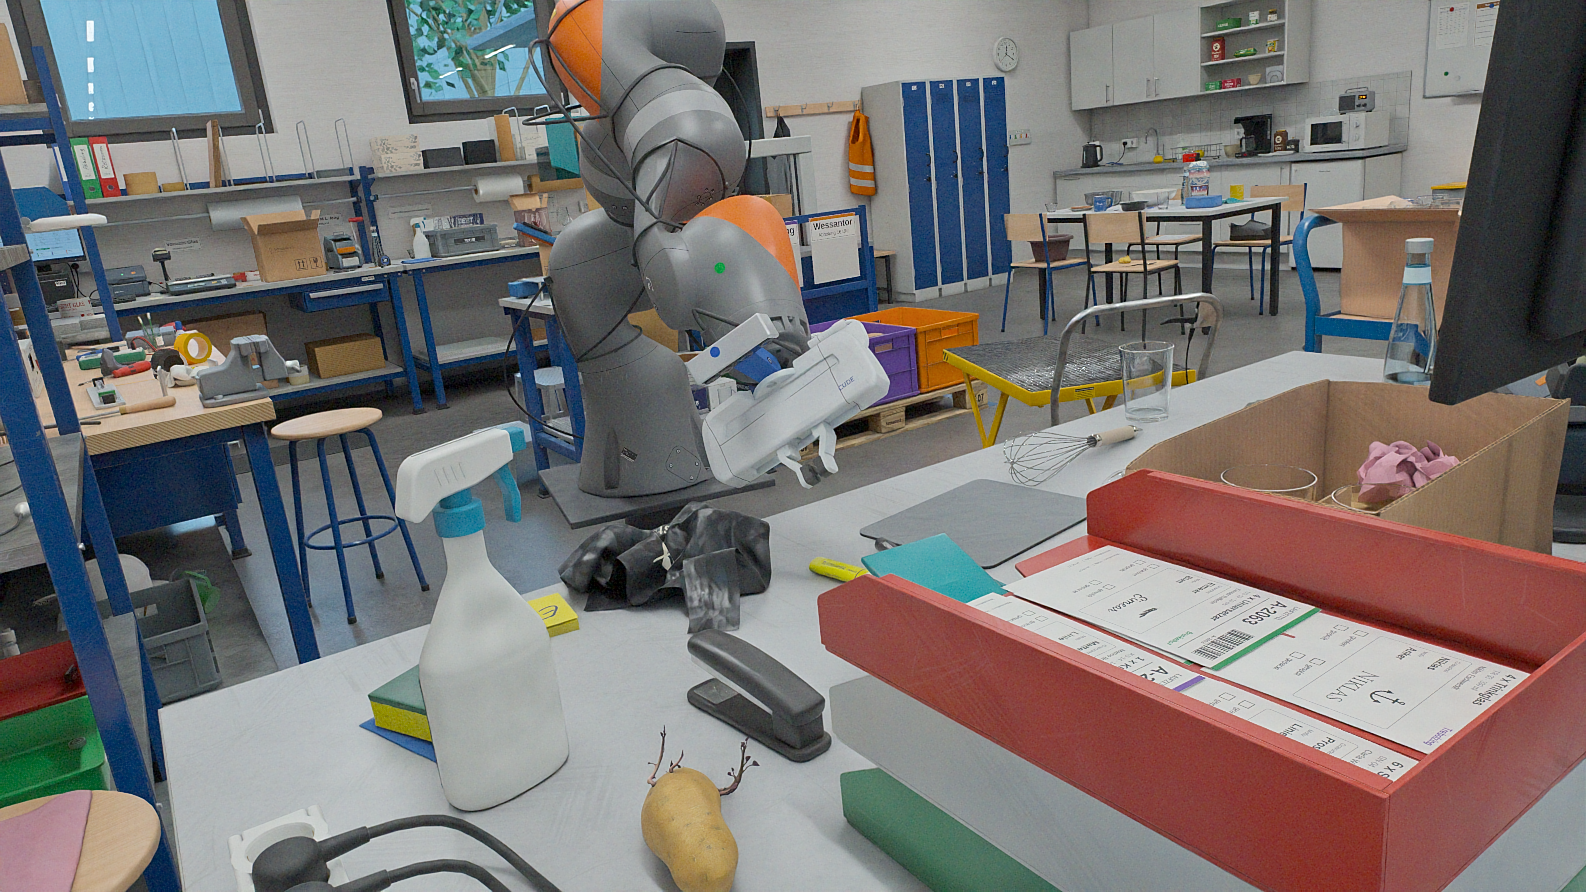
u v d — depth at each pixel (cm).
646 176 112.2
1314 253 808.9
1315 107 840.2
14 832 116.8
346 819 73.5
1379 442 98.0
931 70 907.0
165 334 341.4
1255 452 97.8
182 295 552.2
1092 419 155.0
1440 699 50.9
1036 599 66.3
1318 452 105.8
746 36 801.9
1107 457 136.4
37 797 135.0
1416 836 36.9
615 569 104.4
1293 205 674.5
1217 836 41.3
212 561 335.4
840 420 101.3
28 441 124.0
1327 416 105.5
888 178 865.5
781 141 552.7
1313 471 105.8
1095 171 961.3
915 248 865.1
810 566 107.9
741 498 407.3
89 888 105.7
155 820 116.8
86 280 594.9
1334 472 106.4
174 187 583.5
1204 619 61.2
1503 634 54.0
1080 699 46.0
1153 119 967.3
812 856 64.5
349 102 655.3
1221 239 874.2
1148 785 43.8
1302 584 63.0
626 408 162.0
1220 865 41.6
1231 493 64.6
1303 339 582.5
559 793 74.0
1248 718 51.0
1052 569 70.9
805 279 546.0
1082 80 985.0
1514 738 40.8
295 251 586.4
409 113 688.6
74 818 117.1
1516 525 85.1
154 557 345.6
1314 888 38.1
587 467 166.8
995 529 114.2
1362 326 204.2
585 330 159.2
